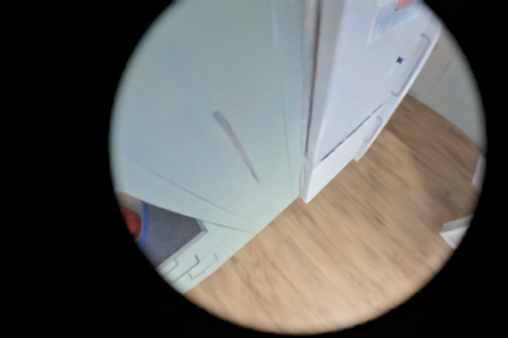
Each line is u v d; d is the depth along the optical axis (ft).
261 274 3.488
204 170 1.082
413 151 5.160
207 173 1.124
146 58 0.480
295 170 2.530
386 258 3.623
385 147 5.240
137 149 0.654
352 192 4.494
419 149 5.198
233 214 1.913
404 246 3.741
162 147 0.749
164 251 1.232
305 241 3.872
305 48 1.020
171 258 1.241
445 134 5.527
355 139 3.076
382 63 1.449
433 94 5.789
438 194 4.399
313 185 3.099
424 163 4.930
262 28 0.728
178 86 0.634
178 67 0.587
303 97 1.379
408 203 4.302
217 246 2.279
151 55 0.488
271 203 2.789
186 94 0.682
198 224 1.374
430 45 1.925
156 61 0.514
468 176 4.647
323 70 1.023
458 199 4.280
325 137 1.670
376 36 1.026
